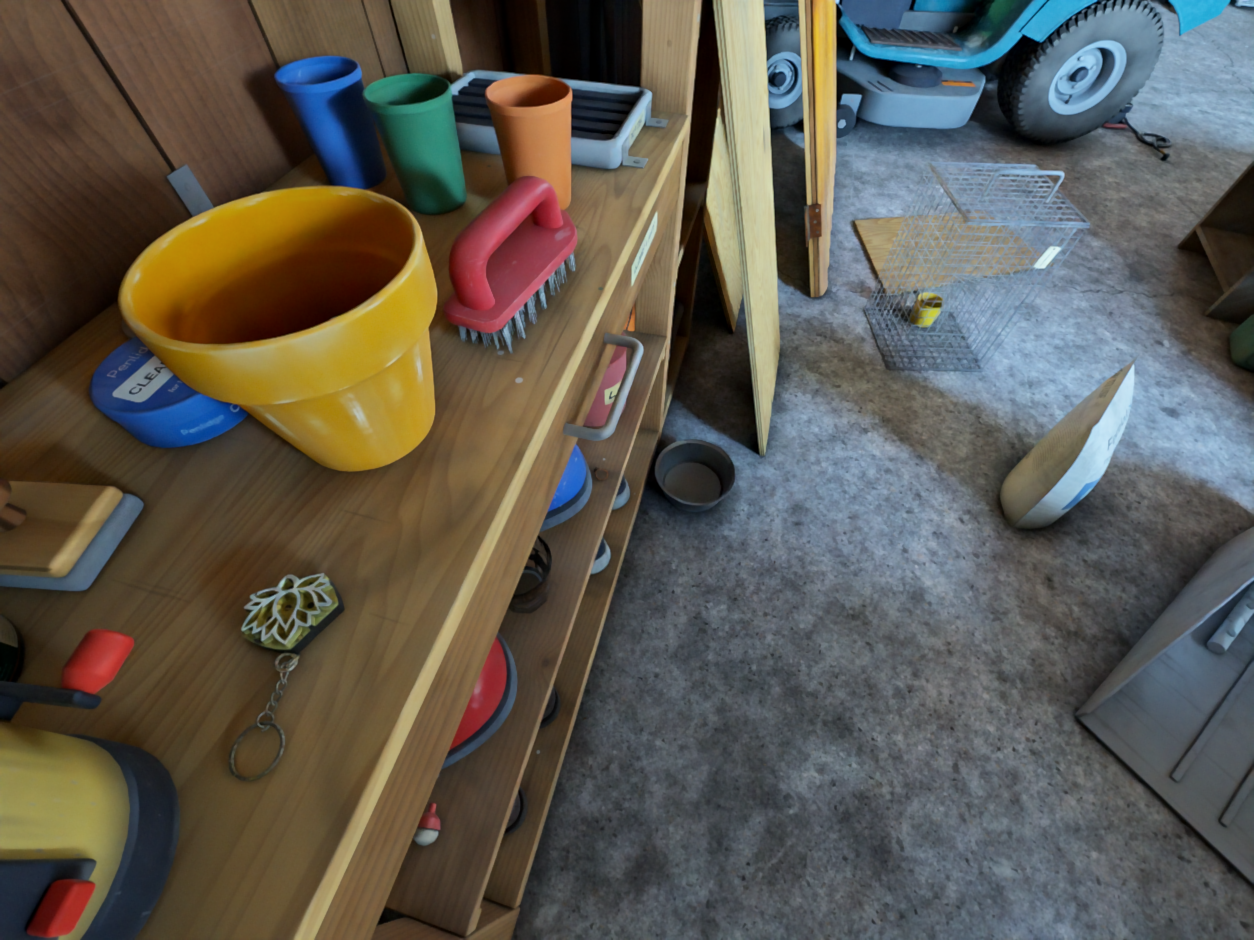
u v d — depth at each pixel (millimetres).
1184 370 1416
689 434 1265
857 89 2123
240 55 502
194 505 326
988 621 1001
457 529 318
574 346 415
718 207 1359
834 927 737
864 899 756
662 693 920
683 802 825
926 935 732
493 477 341
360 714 257
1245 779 836
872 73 2156
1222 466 1224
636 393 891
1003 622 1000
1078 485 996
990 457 1233
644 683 930
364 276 337
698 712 903
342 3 600
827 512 1140
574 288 459
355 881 257
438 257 484
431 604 290
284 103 558
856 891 761
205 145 489
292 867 221
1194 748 861
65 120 387
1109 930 735
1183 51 3013
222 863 221
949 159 2134
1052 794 834
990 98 2525
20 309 386
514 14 923
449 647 310
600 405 806
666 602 1018
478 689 525
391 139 469
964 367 1412
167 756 245
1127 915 744
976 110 2435
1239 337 1442
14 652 264
